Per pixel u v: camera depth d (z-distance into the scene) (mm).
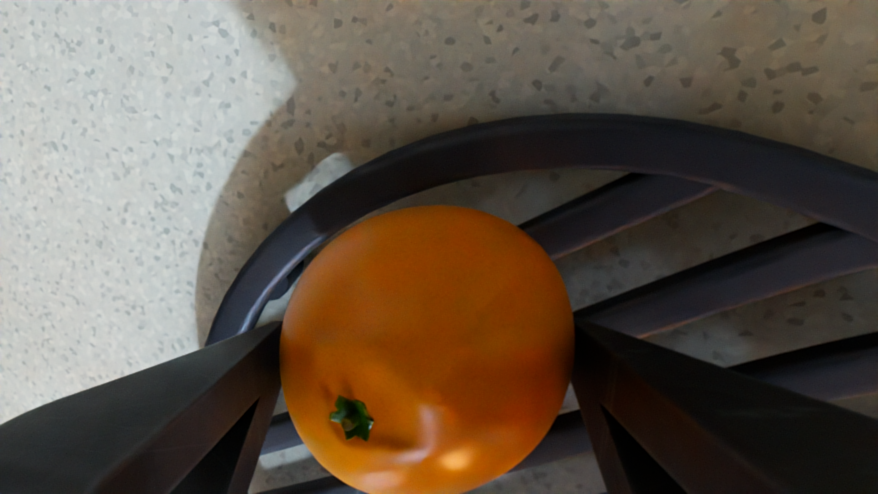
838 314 116
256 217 185
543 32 132
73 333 240
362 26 154
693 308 115
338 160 167
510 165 128
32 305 248
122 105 199
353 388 107
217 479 114
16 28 213
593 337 105
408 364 100
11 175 234
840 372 105
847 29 104
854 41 104
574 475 154
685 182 111
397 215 120
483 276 102
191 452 99
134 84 195
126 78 195
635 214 117
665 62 121
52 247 233
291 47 165
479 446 100
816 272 103
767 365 112
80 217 222
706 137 107
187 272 204
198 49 180
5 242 246
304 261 181
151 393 103
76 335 239
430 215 115
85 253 225
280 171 177
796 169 100
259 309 173
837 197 98
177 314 211
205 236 196
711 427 70
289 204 178
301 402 116
